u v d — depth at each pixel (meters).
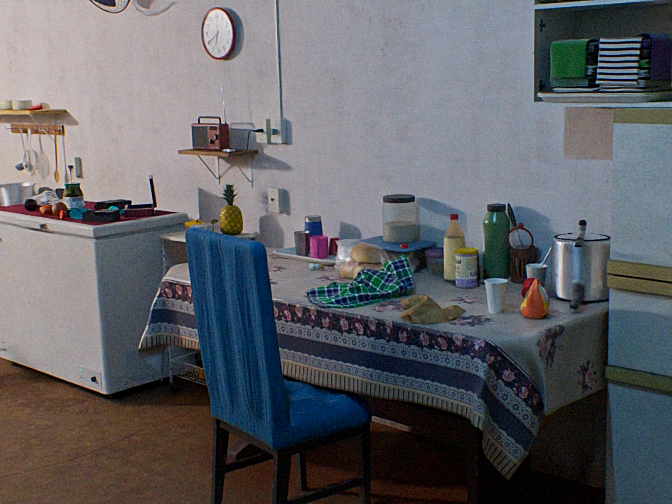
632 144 3.213
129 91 5.643
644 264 3.247
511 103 3.899
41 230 5.227
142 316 5.108
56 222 5.079
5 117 6.660
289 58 4.713
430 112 4.182
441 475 4.052
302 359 3.665
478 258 3.962
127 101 5.671
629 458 3.397
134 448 4.444
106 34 5.713
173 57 5.320
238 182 5.108
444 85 4.110
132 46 5.558
